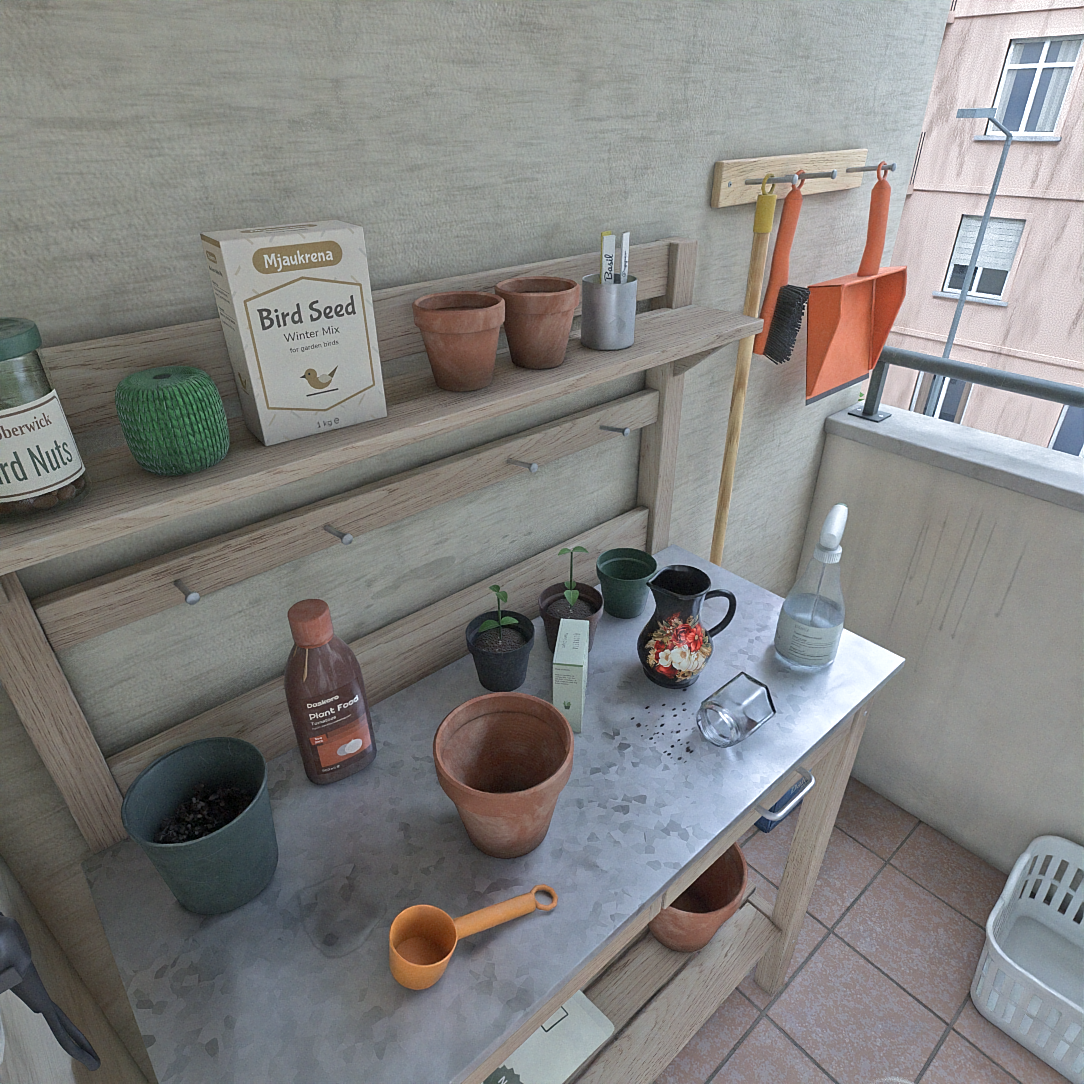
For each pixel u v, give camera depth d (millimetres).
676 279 994
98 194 572
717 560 1360
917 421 1531
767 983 1420
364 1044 593
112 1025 916
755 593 1131
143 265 611
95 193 570
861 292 1335
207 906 677
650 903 707
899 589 1595
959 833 1700
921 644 1602
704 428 1270
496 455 917
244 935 673
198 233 629
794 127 1107
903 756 1744
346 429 648
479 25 720
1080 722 1402
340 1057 585
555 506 1088
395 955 606
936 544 1495
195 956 656
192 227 624
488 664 912
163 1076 575
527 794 653
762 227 1052
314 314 593
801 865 1222
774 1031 1376
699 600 886
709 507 1389
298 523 767
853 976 1460
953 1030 1376
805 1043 1357
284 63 621
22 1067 488
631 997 1226
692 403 1216
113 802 739
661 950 1293
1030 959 1480
